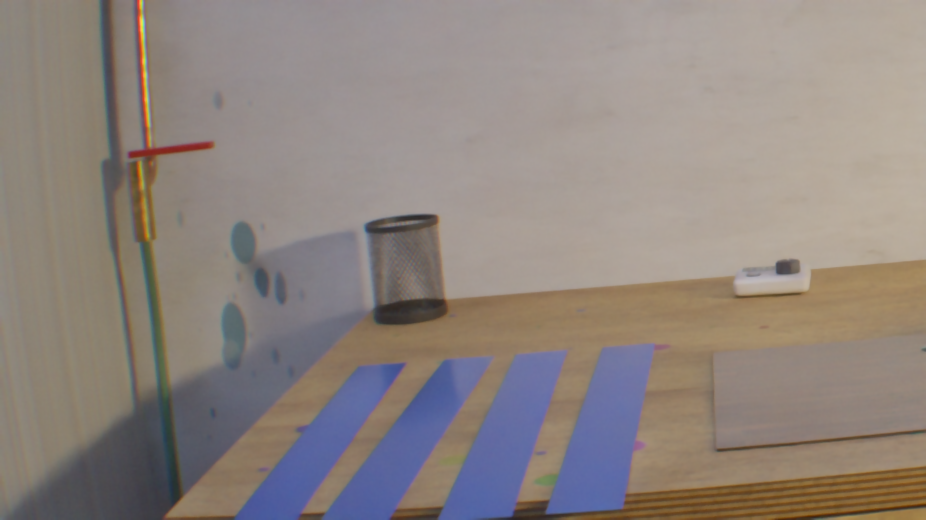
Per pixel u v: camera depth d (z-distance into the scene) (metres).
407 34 1.445
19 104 1.133
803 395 1.035
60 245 1.223
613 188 1.506
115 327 1.358
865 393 1.032
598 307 1.392
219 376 1.464
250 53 1.418
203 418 1.468
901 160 1.550
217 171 1.431
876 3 1.520
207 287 1.448
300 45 1.427
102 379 1.308
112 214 1.370
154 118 1.409
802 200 1.540
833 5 1.513
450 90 1.462
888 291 1.393
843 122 1.534
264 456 0.930
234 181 1.436
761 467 0.884
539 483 0.868
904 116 1.543
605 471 0.884
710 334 1.253
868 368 1.101
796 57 1.515
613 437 0.956
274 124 1.435
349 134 1.451
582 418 1.005
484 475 0.882
